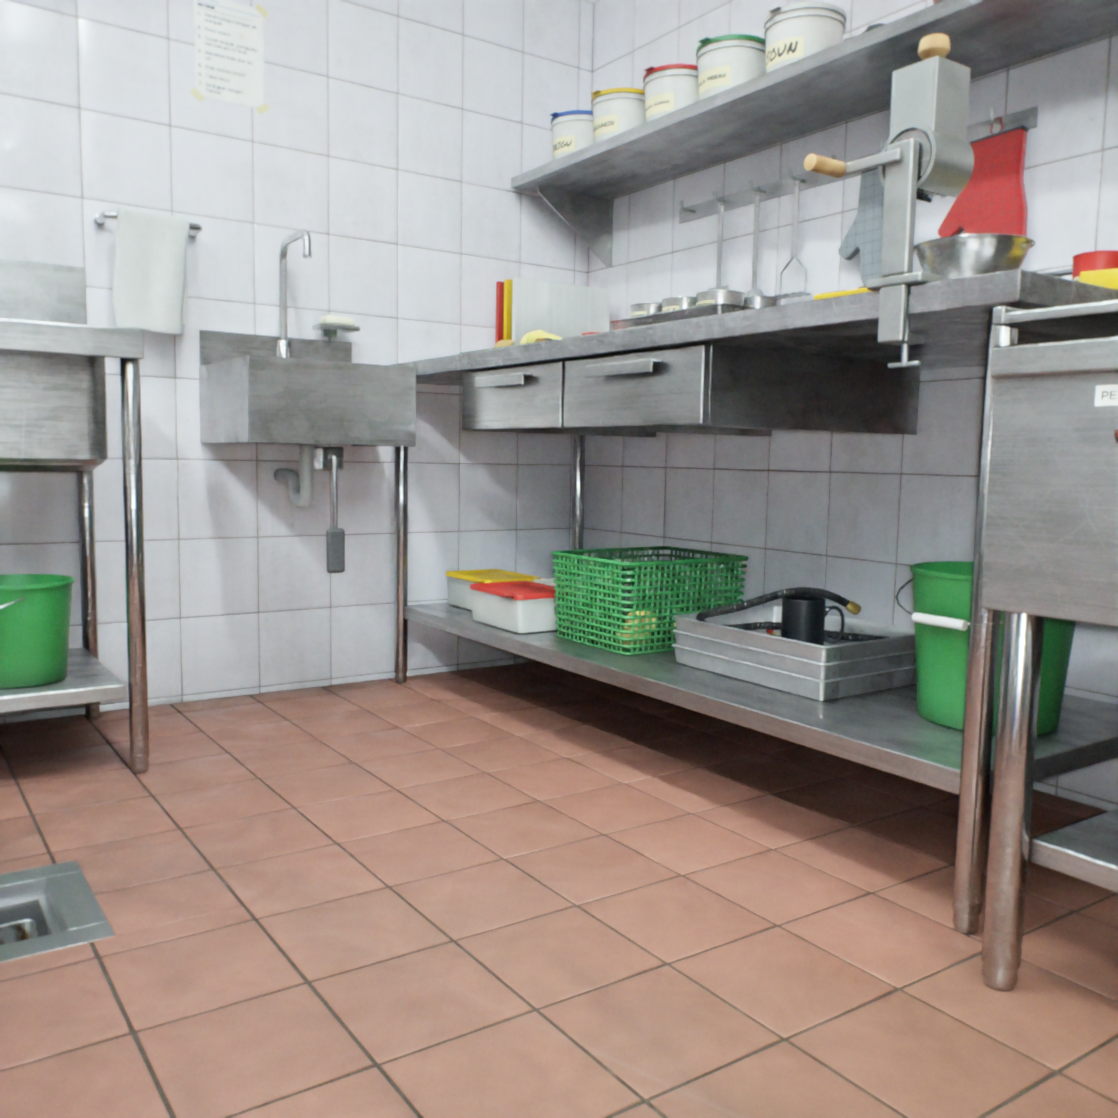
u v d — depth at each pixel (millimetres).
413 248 2828
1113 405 1069
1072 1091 1042
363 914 1413
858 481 2342
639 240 2953
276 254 2614
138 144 2405
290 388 2273
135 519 1954
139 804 1836
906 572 2245
